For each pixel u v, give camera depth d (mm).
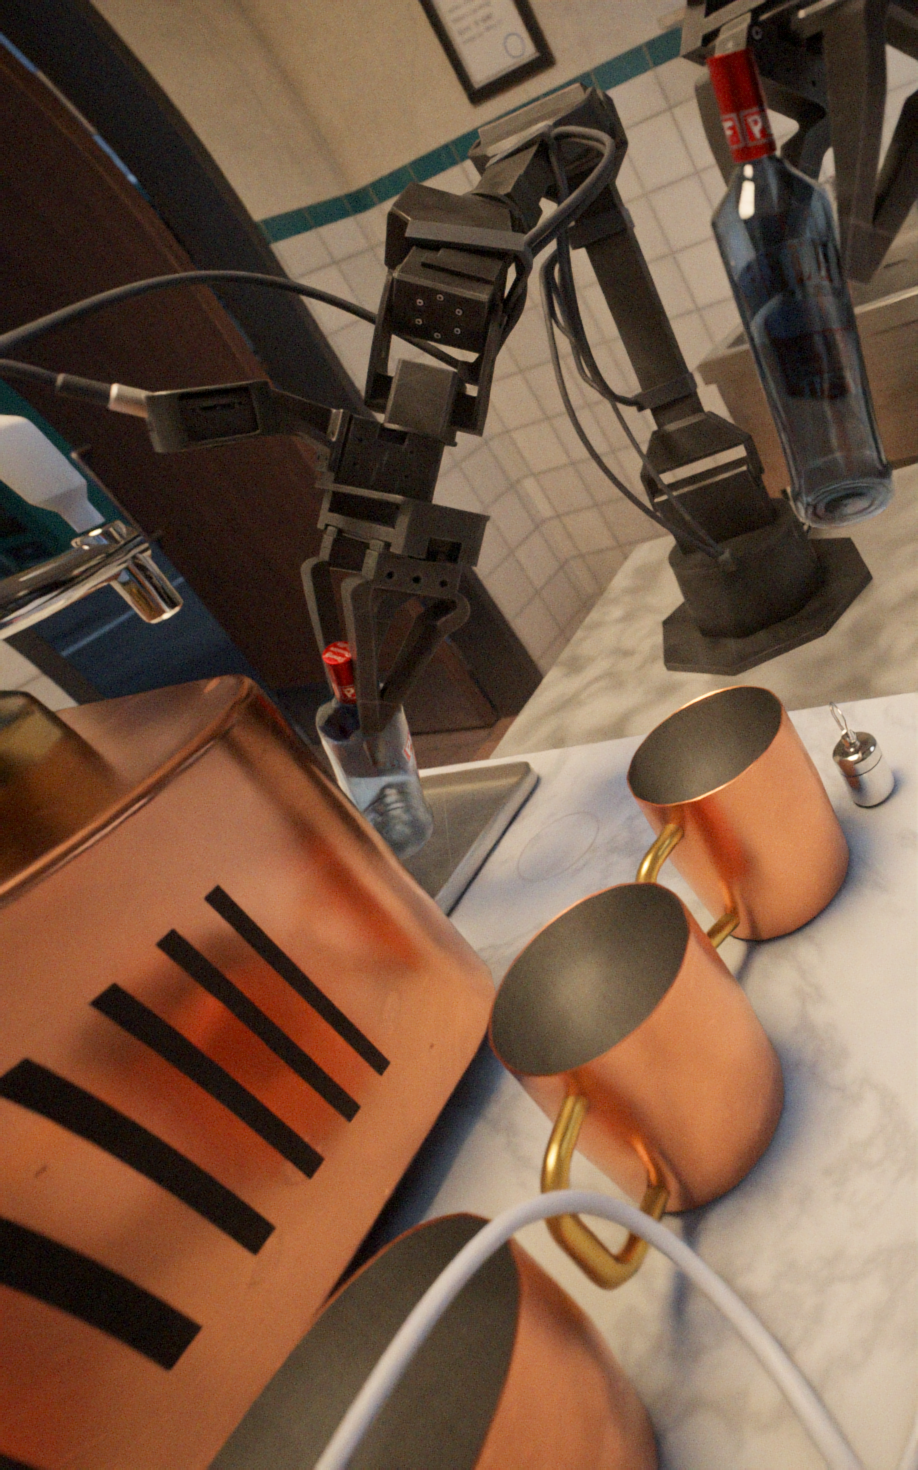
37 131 2060
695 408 777
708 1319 305
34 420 9843
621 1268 291
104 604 7098
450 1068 400
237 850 336
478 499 2645
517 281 493
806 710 589
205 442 384
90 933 295
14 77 2005
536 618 2764
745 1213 329
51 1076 288
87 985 294
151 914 309
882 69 263
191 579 2864
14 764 332
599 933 372
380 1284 267
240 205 2116
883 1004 385
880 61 261
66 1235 292
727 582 773
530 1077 298
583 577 2984
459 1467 292
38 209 2187
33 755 341
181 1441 317
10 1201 284
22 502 9598
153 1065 305
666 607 934
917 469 1000
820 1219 318
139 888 307
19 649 1579
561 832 577
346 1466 219
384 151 2361
